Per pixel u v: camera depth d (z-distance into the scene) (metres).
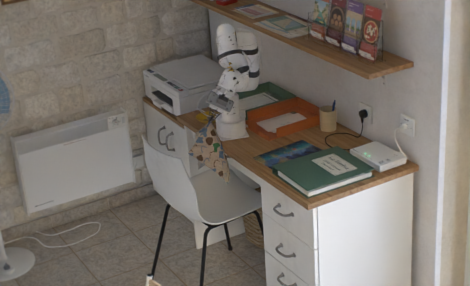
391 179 3.583
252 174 3.847
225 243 4.617
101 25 4.638
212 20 4.911
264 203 3.779
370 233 3.645
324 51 3.679
